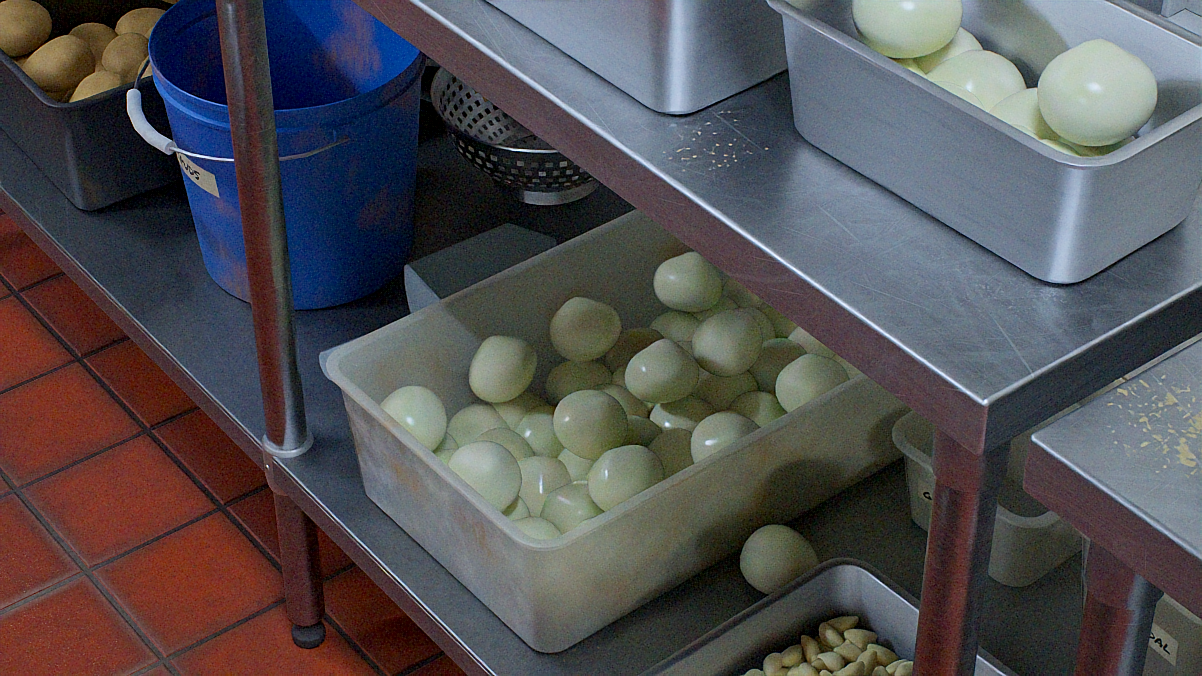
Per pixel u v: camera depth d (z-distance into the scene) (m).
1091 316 1.314
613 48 1.477
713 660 1.930
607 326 2.175
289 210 2.285
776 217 1.390
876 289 1.334
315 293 2.361
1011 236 1.333
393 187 2.334
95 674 2.341
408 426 2.066
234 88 1.960
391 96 2.256
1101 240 1.315
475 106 2.585
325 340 2.339
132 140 2.483
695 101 1.467
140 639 2.379
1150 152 1.294
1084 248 1.311
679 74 1.448
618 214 2.507
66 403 2.673
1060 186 1.279
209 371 2.301
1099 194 1.283
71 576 2.453
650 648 2.003
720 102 1.490
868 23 1.403
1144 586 1.263
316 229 2.306
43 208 2.521
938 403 1.288
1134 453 1.222
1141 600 1.269
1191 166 1.339
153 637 2.381
